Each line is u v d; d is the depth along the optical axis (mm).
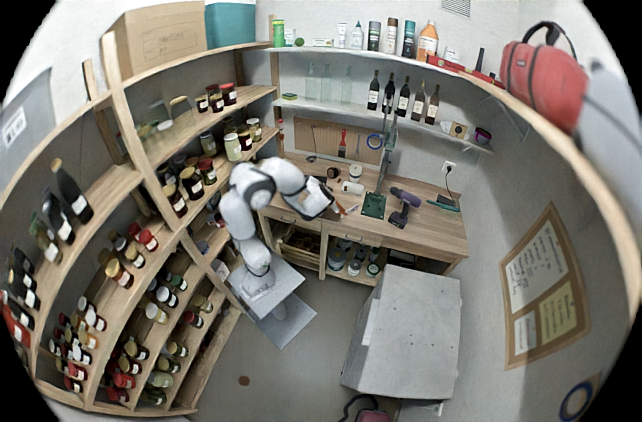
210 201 1298
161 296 780
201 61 936
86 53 256
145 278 618
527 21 338
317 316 1658
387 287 987
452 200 1360
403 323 849
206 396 1051
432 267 1659
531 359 294
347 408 1072
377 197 1338
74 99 311
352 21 877
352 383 795
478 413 372
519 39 484
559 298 293
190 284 966
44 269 215
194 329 1086
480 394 444
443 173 1358
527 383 249
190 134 747
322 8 856
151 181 606
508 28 500
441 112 1081
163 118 856
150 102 734
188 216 864
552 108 245
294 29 910
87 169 493
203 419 887
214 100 874
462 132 962
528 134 604
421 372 669
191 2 428
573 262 272
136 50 354
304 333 1547
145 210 852
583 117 104
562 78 165
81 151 438
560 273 325
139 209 851
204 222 1281
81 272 486
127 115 425
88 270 532
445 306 889
